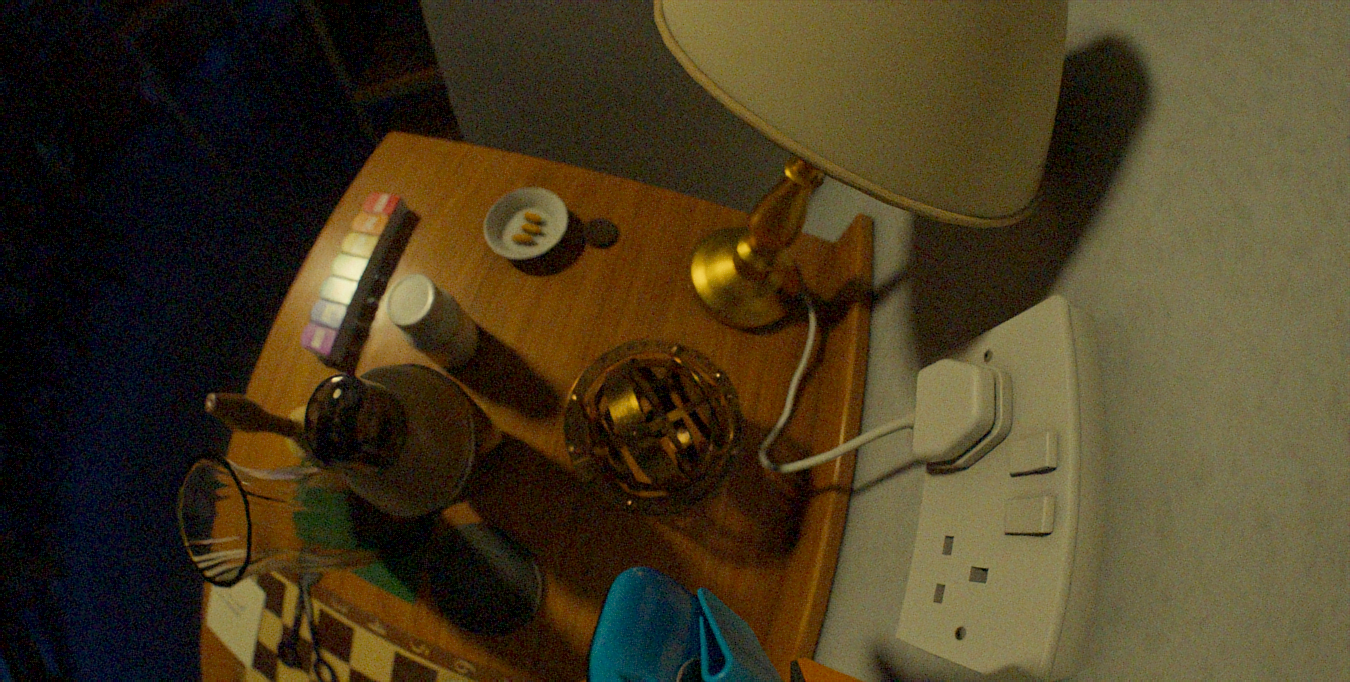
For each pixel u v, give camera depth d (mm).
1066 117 156
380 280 369
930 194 131
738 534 337
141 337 825
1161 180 96
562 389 361
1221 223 67
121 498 582
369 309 357
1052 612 84
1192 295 81
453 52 533
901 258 335
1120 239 120
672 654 75
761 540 337
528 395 354
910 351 287
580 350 376
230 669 178
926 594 149
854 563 264
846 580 264
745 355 396
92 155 903
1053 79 108
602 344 381
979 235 232
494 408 345
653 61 511
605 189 442
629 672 65
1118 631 70
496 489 321
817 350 409
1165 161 93
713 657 79
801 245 452
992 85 105
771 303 396
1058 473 107
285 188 1168
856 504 294
